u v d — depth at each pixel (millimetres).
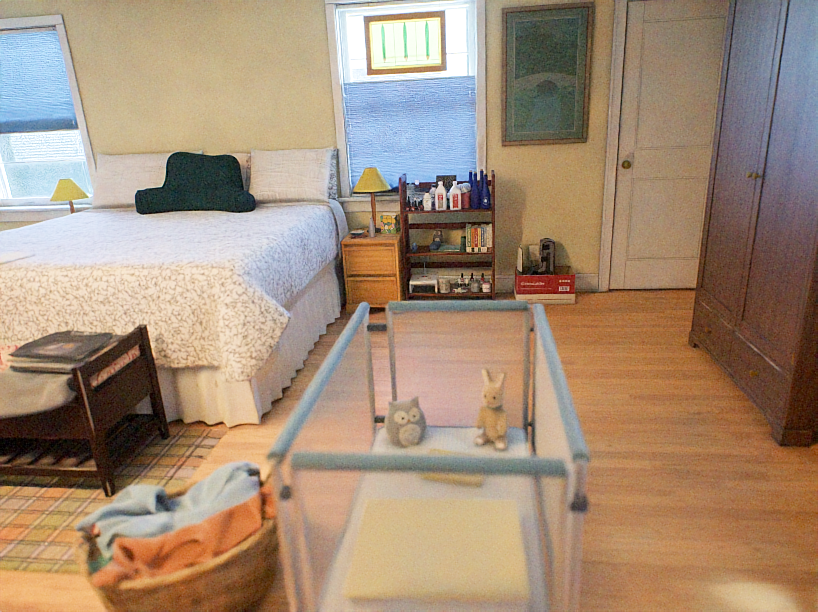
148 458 2474
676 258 4271
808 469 2197
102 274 2526
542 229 4317
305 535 1255
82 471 2207
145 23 4176
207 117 4344
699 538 1879
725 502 2040
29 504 2208
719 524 1937
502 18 3860
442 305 2088
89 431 2128
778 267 2371
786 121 2300
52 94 4448
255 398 2671
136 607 1520
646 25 3808
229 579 1586
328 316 3945
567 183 4187
